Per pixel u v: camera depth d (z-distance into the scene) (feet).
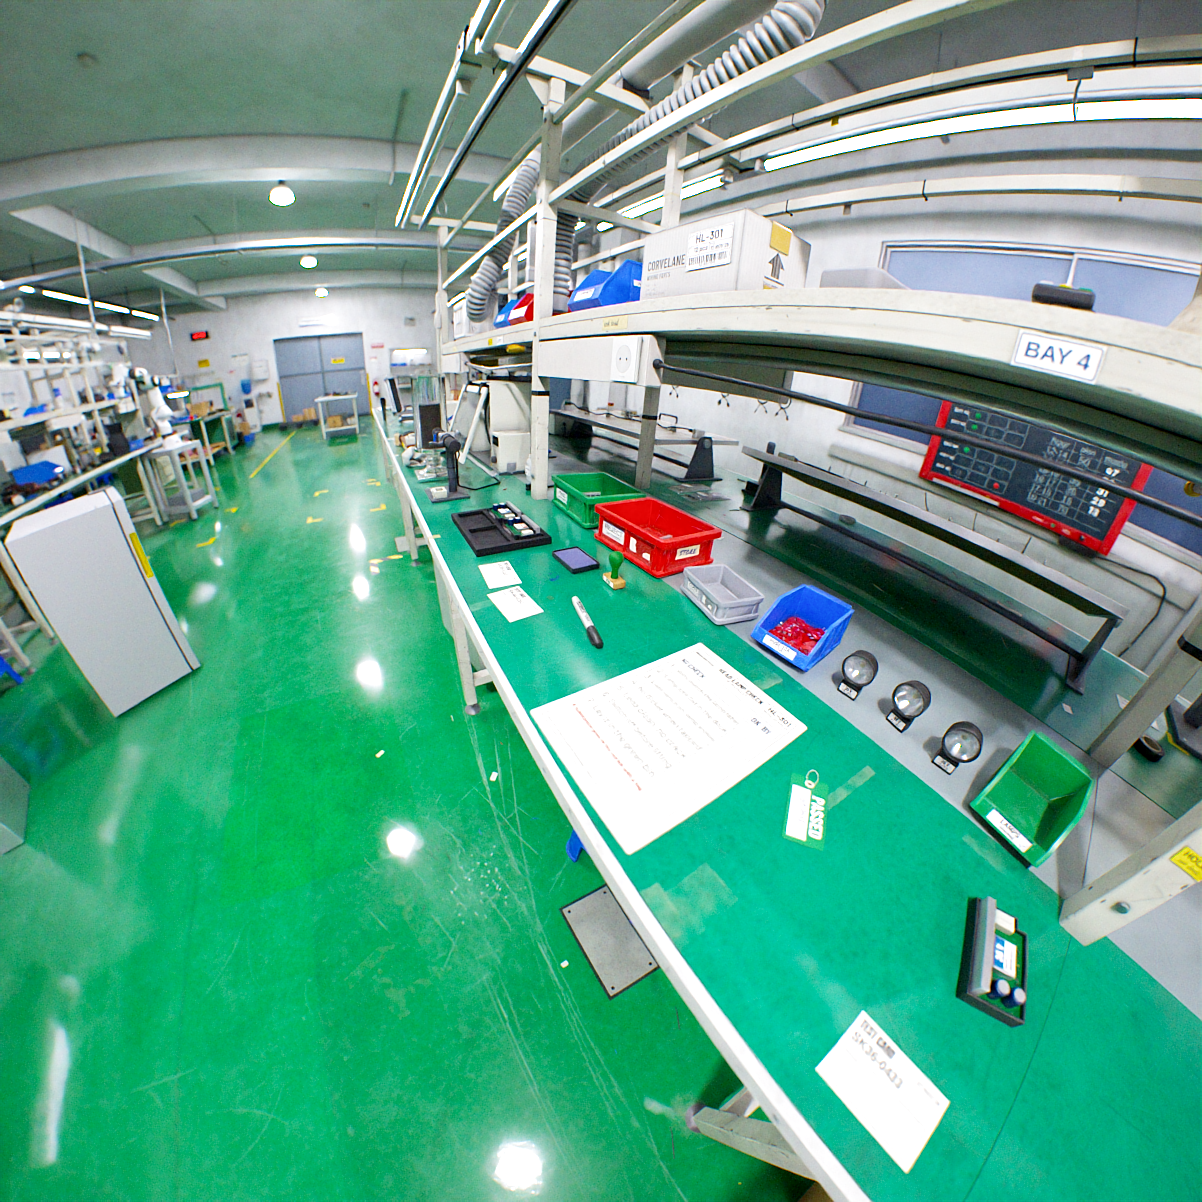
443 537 3.038
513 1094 1.859
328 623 6.211
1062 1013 0.590
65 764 3.027
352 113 6.164
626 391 16.128
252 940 2.347
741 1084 1.939
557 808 3.933
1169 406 0.481
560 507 3.689
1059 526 5.220
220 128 5.194
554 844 3.595
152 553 8.030
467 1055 2.038
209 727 4.075
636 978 2.615
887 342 1.057
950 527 2.237
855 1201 0.382
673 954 0.895
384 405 9.150
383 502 11.534
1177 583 3.764
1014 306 0.707
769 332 1.424
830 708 1.732
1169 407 0.482
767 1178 1.402
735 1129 1.242
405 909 2.888
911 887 1.012
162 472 9.689
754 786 1.373
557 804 3.973
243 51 3.308
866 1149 0.466
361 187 10.320
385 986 2.339
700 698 1.746
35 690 3.750
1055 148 3.122
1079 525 4.932
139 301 14.626
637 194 4.179
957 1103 0.498
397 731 4.543
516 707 1.634
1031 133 3.280
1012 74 0.803
